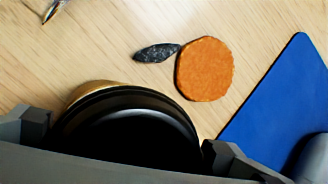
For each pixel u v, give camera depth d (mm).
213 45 208
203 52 206
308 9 245
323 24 256
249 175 99
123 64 192
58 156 58
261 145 250
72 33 176
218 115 230
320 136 256
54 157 57
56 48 174
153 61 192
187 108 218
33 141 91
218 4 209
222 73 216
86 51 181
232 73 219
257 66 235
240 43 224
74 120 89
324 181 244
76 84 183
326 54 266
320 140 251
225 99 229
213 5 208
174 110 100
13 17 160
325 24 257
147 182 57
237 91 232
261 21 227
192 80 208
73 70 181
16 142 89
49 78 176
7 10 158
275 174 94
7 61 164
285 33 239
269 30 232
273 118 249
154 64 201
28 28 165
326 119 281
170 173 65
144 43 195
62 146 83
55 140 90
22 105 99
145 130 94
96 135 88
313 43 256
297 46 243
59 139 87
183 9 200
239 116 233
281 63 239
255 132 244
